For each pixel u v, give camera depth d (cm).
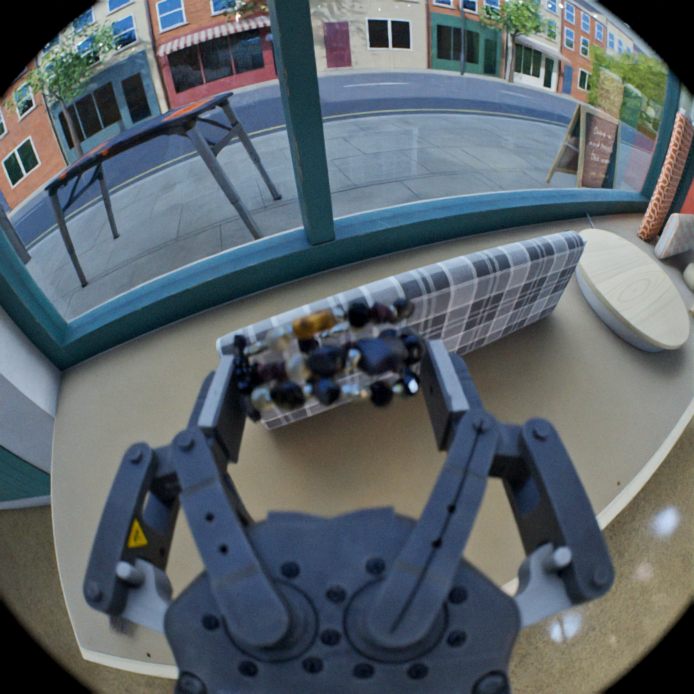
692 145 38.7
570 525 5.6
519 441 8.2
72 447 44.6
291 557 6.0
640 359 47.6
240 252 61.8
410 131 270.0
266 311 60.7
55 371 53.7
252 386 11.5
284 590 5.4
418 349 10.4
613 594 51.1
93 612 25.6
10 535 63.2
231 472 42.8
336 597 5.2
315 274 66.1
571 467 6.8
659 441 36.8
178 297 57.4
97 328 53.5
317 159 47.0
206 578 5.5
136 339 59.5
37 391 45.0
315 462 43.3
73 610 24.4
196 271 59.7
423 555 5.4
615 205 79.1
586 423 42.1
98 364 56.3
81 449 44.4
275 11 23.9
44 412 46.4
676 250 65.7
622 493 33.9
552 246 38.4
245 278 60.6
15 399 39.6
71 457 43.3
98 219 229.2
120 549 5.6
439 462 42.0
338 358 8.8
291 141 45.6
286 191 194.6
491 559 32.8
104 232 205.8
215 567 5.3
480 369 50.1
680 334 42.0
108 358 57.1
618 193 82.0
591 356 49.4
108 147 98.2
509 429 8.8
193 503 6.5
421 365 12.7
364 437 45.1
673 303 47.3
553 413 44.1
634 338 48.2
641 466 35.3
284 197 189.3
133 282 153.8
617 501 33.4
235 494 9.2
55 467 41.7
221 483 7.2
